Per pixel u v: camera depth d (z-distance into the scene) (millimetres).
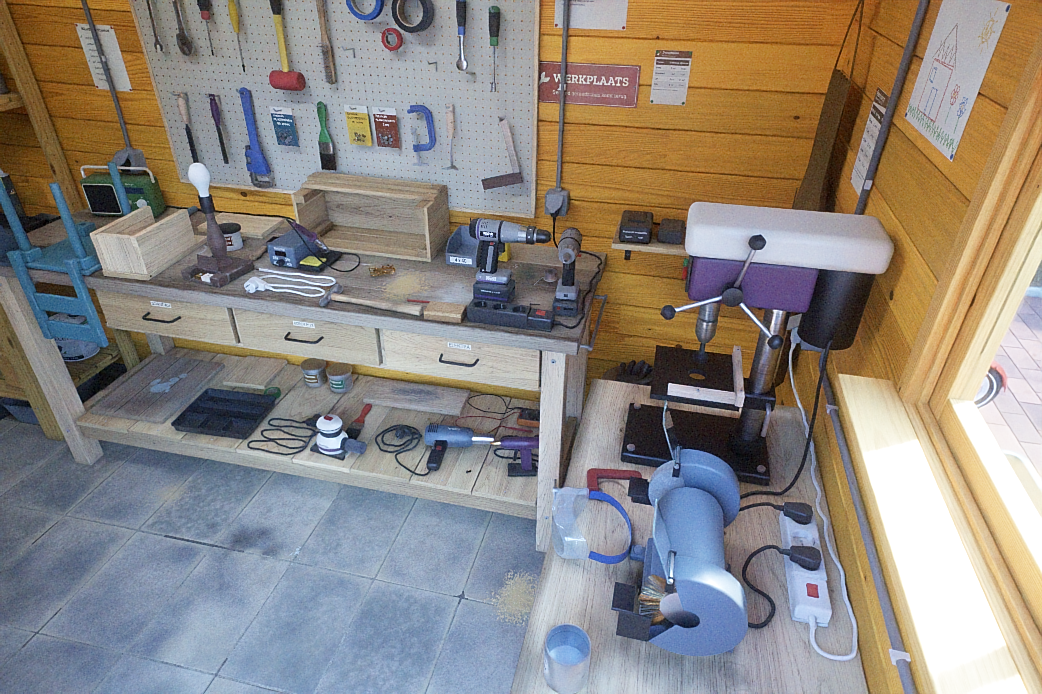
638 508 1370
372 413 2570
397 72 2111
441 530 2356
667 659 1087
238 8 2127
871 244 1143
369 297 1977
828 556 1273
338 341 1983
